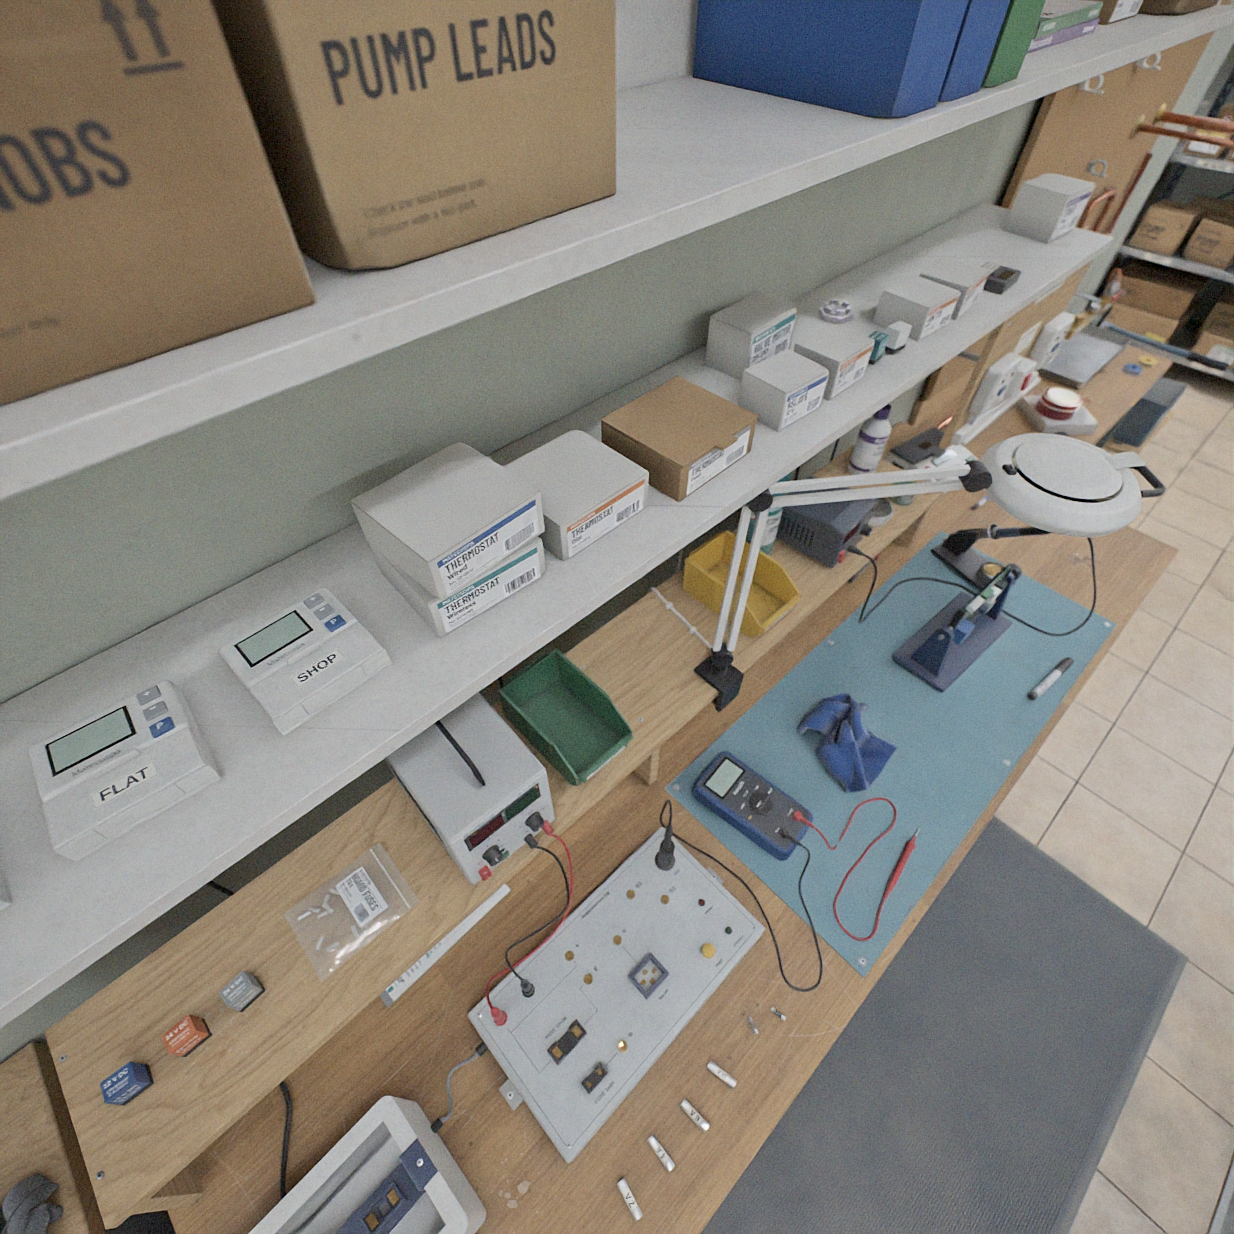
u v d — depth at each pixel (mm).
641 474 670
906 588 1334
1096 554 1401
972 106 600
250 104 313
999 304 1033
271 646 552
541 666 936
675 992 827
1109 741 2068
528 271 368
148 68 238
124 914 438
